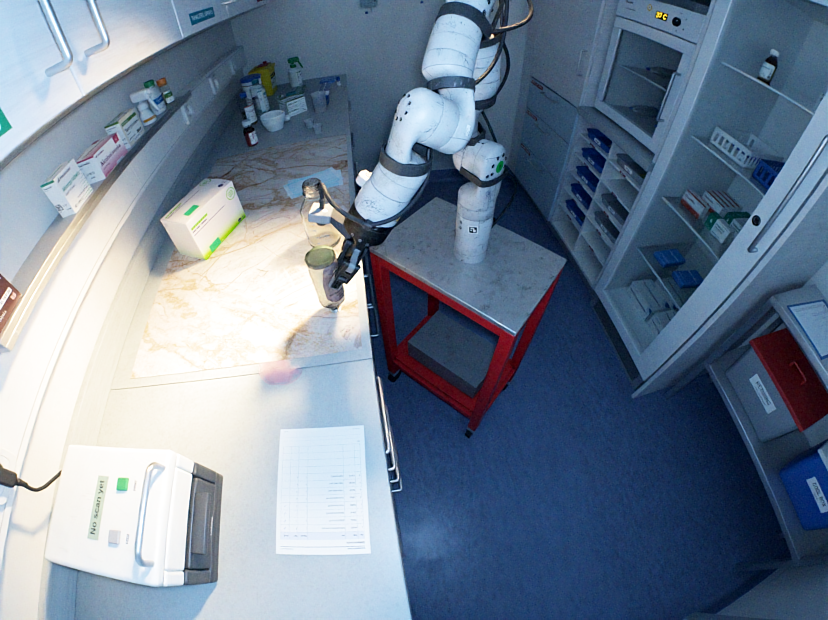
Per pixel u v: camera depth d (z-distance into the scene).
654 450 1.320
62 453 0.440
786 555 0.862
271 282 0.773
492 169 0.683
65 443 0.452
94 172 0.541
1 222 0.361
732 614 0.711
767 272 0.773
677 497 1.174
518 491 1.274
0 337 0.309
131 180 0.698
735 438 1.293
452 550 1.146
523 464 1.342
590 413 1.460
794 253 0.718
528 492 1.268
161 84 0.789
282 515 0.472
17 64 0.164
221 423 0.567
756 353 0.965
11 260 0.385
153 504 0.335
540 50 1.680
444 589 1.055
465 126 0.405
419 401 1.537
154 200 0.875
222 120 1.367
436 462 1.366
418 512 1.242
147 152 0.763
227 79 1.342
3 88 0.156
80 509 0.316
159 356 0.652
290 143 1.225
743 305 0.924
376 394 0.606
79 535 0.294
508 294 0.848
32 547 0.313
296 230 0.884
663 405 1.449
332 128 1.292
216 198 0.803
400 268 0.925
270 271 0.795
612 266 1.556
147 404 0.584
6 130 0.168
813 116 0.482
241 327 0.696
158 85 0.789
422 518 1.227
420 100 0.371
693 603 0.887
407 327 1.783
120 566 0.281
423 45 1.777
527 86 1.957
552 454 1.359
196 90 1.041
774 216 0.651
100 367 0.580
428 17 1.639
